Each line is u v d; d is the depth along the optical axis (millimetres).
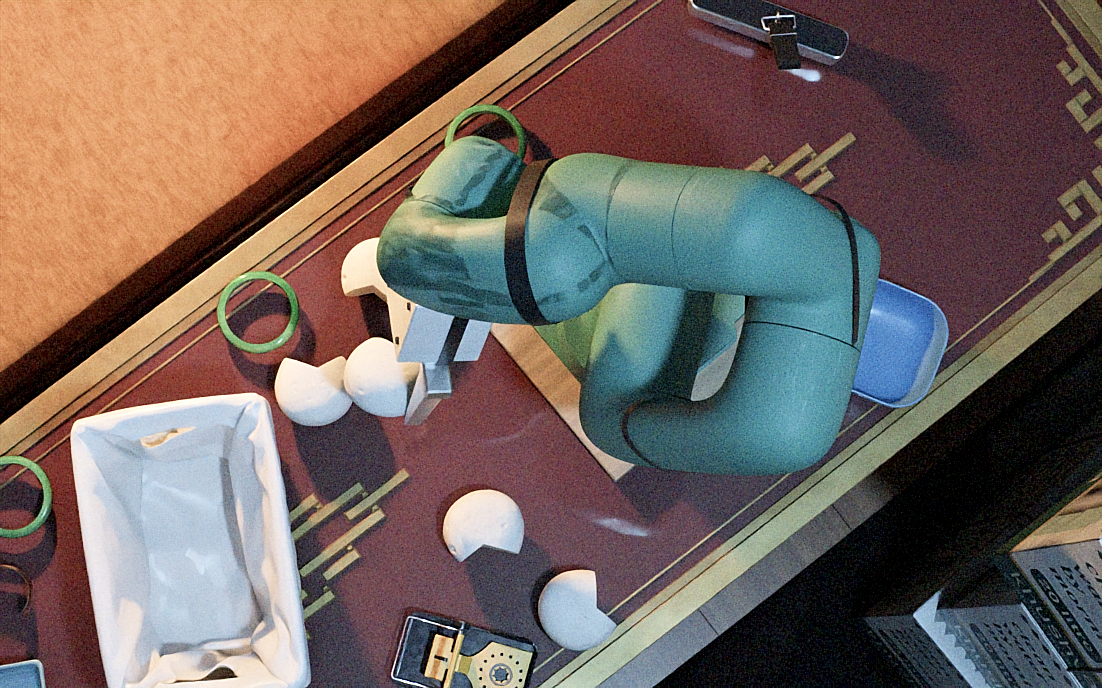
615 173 1437
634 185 1421
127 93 2063
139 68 2067
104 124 2058
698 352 1628
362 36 2086
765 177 1388
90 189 2049
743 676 2470
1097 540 1575
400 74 2095
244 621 1832
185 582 1836
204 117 2066
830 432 1438
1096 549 1589
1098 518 1651
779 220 1373
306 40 2081
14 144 2049
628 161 1450
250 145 2066
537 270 1421
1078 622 1752
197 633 1831
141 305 2116
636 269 1427
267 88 2073
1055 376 2543
